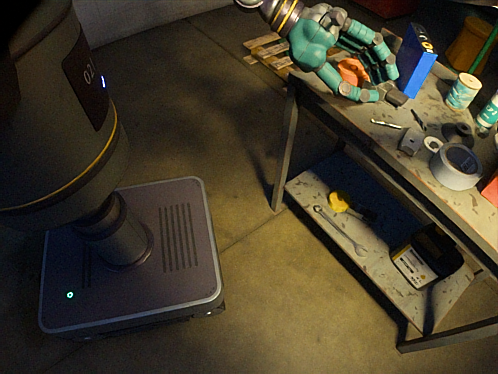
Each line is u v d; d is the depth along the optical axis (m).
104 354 1.053
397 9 2.510
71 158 0.444
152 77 1.886
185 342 1.107
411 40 0.723
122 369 1.035
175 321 1.035
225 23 2.321
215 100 1.805
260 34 2.261
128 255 0.900
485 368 1.128
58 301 0.870
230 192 1.469
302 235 1.380
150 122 1.671
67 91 0.385
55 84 0.360
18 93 0.313
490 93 2.183
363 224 1.185
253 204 1.444
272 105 1.822
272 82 1.942
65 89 0.380
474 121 0.752
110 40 2.080
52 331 0.823
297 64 0.611
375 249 1.133
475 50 2.099
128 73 1.897
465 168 0.643
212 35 2.206
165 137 1.619
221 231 1.356
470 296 1.290
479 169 0.598
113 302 0.888
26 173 0.397
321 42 0.562
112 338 1.086
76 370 1.012
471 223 0.580
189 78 1.902
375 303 1.244
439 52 2.422
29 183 0.413
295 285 1.256
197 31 2.226
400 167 0.654
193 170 1.519
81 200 0.512
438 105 0.772
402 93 0.730
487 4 0.111
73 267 0.930
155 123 1.669
